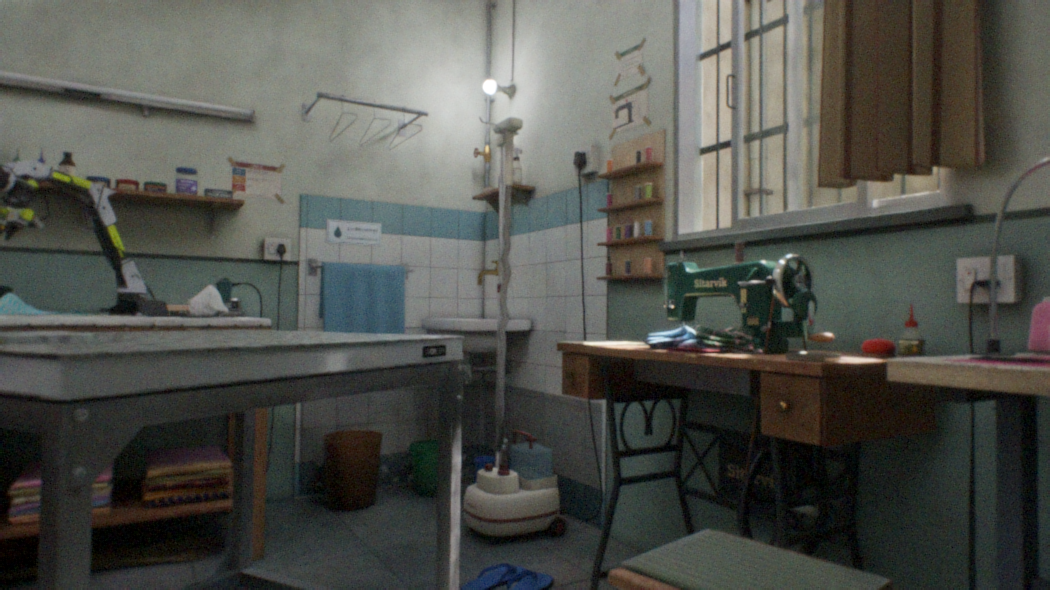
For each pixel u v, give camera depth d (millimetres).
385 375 1322
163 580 2055
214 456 2408
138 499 2283
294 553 2298
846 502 1546
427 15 3333
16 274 2467
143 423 877
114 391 840
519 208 3154
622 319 2478
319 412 3013
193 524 2595
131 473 2641
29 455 2476
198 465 2252
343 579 2079
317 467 3004
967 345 1450
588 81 2708
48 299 2515
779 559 1058
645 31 2408
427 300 3292
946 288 1490
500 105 3365
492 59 3456
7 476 2441
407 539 2454
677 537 2199
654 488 2302
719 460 1899
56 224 2533
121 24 2656
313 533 2507
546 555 2308
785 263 1523
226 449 2819
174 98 2685
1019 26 1380
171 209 2733
